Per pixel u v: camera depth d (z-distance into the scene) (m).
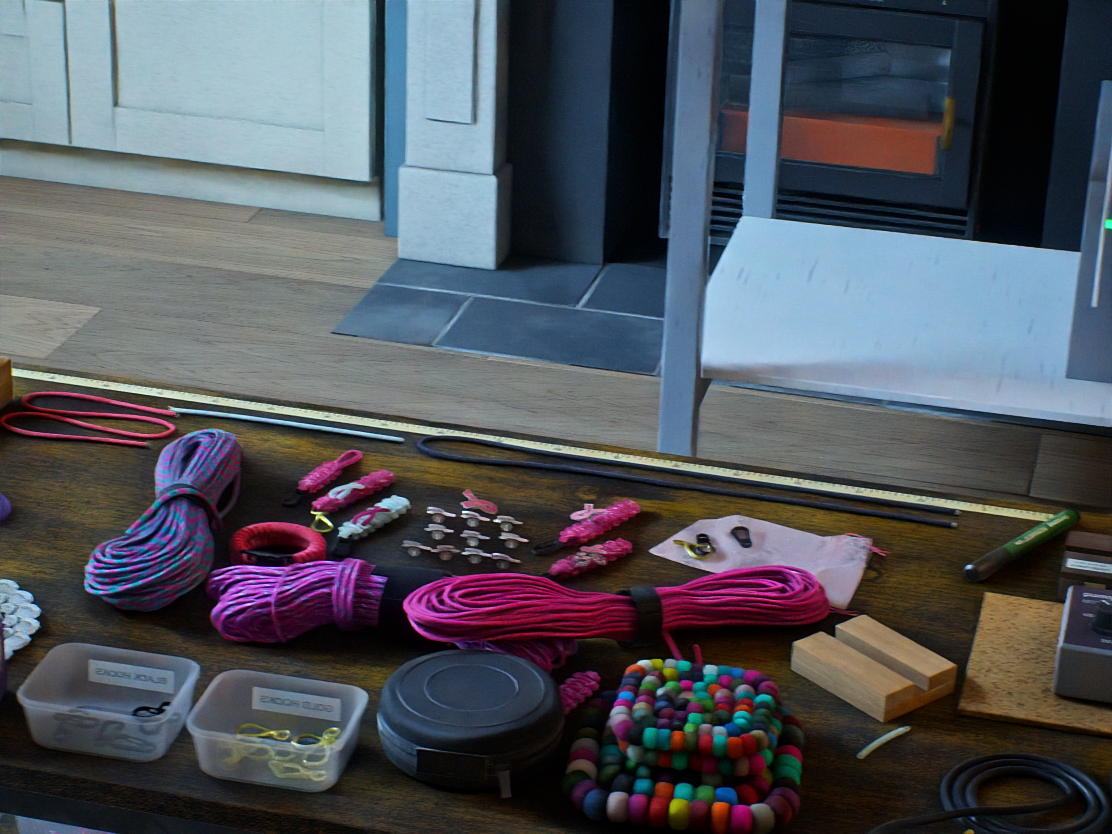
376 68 3.787
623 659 1.820
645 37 3.840
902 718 1.759
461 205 3.698
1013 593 1.929
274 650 1.815
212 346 3.455
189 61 3.838
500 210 3.706
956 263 3.179
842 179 3.552
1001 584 1.942
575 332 3.531
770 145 3.266
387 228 3.850
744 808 1.615
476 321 3.557
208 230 3.856
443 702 1.672
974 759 1.703
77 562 1.926
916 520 2.031
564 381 3.387
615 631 1.804
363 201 3.907
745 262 3.158
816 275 3.126
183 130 3.876
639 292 3.672
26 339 3.456
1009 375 2.865
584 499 2.050
